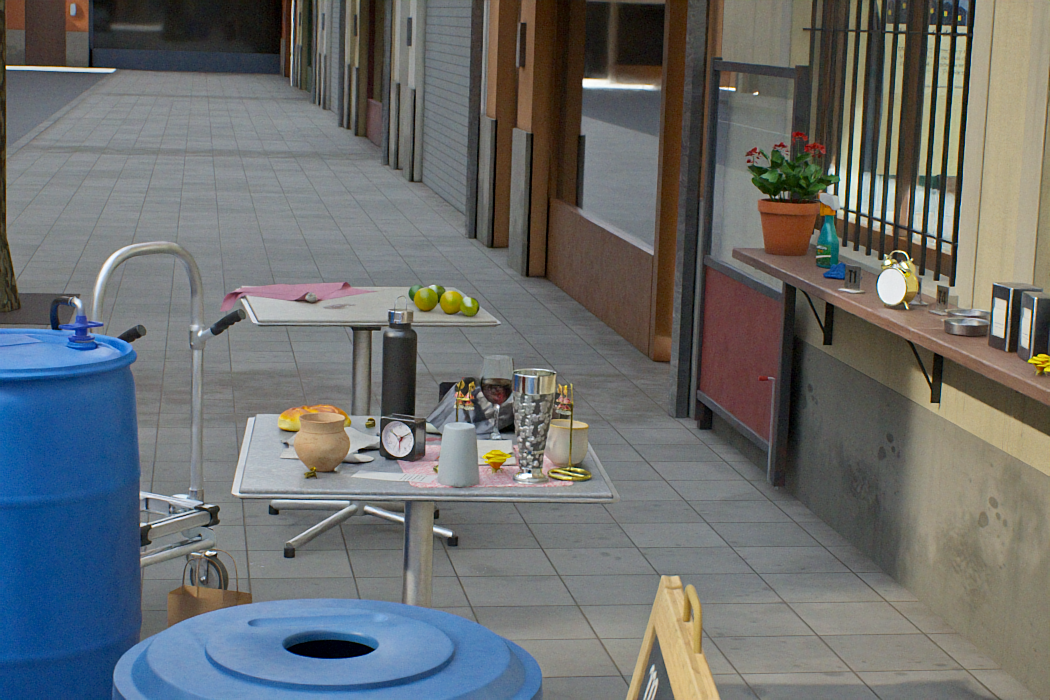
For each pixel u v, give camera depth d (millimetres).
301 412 4178
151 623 5233
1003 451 5116
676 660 2237
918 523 5714
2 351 3953
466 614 5411
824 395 6580
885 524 5987
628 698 2495
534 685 2696
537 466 3788
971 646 5288
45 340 4199
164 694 2569
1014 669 5036
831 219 6059
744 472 7257
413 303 6109
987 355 4531
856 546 6249
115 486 3969
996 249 5179
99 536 3946
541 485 3774
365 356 6100
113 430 3958
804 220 6346
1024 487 4985
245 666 2620
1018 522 5019
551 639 5219
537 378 3736
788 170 6371
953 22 5585
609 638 5245
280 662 2641
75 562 3910
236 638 2736
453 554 6010
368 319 5760
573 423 3979
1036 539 4911
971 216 5330
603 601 5578
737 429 7323
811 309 6737
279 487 3691
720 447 7673
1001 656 5118
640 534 6324
